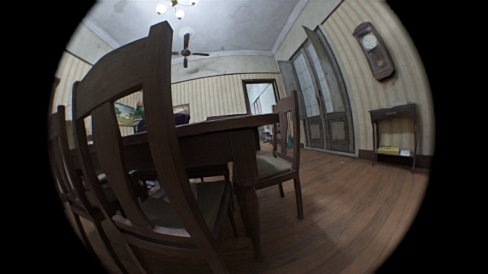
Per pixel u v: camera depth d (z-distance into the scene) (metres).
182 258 0.320
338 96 1.284
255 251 0.323
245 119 0.250
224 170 0.791
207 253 0.153
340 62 1.141
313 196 0.765
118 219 0.130
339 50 1.063
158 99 0.112
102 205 0.113
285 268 0.247
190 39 2.144
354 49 0.809
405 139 0.387
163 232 0.143
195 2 0.745
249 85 6.151
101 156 0.112
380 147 0.704
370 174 0.649
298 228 0.487
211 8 1.382
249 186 0.312
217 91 2.993
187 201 0.134
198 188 0.451
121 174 0.122
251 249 0.407
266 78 3.181
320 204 0.633
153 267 0.200
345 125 1.385
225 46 2.749
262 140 6.509
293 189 0.981
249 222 0.315
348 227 0.318
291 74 2.440
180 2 1.037
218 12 1.522
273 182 0.526
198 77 2.930
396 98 0.456
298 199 0.553
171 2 0.609
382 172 0.552
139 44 0.097
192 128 0.234
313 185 0.937
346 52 0.959
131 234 0.140
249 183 0.312
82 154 0.096
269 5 1.398
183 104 2.842
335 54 1.170
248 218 0.315
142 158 0.269
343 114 1.389
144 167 0.269
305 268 0.213
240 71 3.096
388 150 0.550
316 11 1.045
